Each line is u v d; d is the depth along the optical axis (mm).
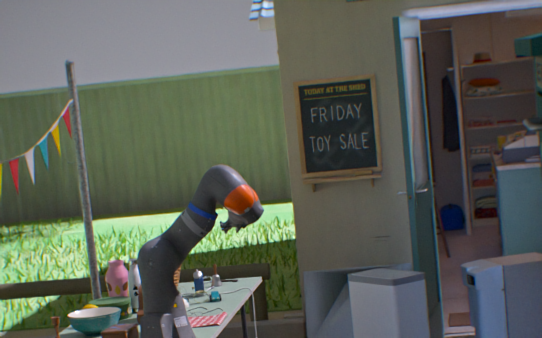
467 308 9903
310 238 9118
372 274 7987
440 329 8884
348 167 8997
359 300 8011
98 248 15156
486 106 14391
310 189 9067
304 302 9193
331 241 9100
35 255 15488
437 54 14393
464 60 14361
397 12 8800
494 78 14066
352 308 8079
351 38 8871
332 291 9113
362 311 8004
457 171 14553
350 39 8873
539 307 8349
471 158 14112
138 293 6398
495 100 14367
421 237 8396
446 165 14561
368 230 9051
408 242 9023
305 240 9126
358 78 8888
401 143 8928
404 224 9009
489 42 14293
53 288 9723
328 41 8896
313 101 8964
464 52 14348
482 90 14021
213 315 6385
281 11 8912
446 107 14154
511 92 14082
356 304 8041
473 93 14026
